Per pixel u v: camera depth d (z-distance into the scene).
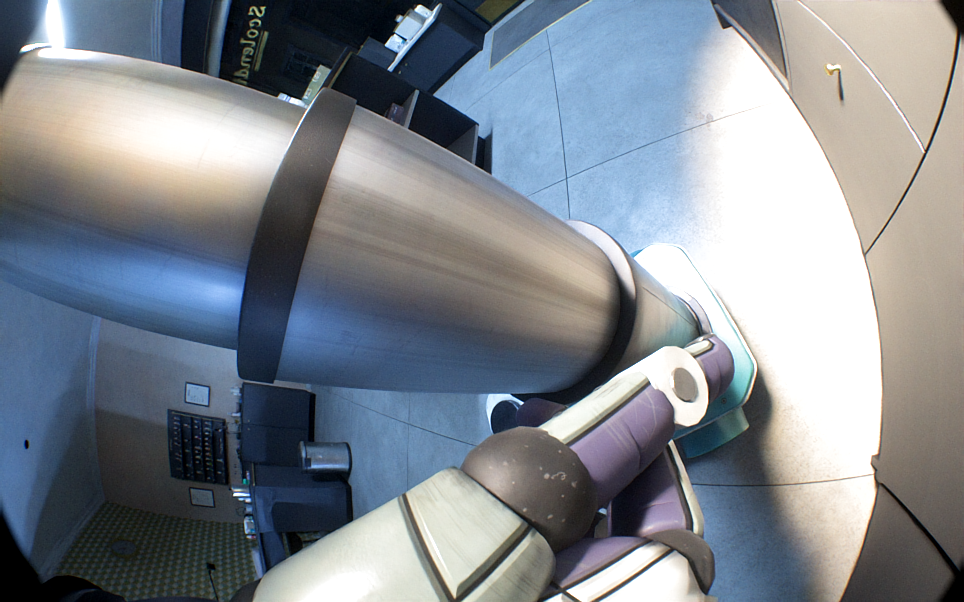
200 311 0.072
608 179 0.841
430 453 1.204
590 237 0.236
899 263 0.157
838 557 0.179
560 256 0.159
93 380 1.166
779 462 0.380
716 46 0.576
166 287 0.060
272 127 0.075
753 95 0.506
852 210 0.279
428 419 1.260
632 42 0.827
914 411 0.107
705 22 0.595
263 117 0.073
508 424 0.633
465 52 1.785
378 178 0.091
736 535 0.387
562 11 1.179
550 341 0.160
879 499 0.140
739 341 0.356
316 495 1.611
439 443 1.172
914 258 0.119
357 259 0.088
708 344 0.062
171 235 0.055
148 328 0.067
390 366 0.116
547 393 0.236
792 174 0.443
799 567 0.241
